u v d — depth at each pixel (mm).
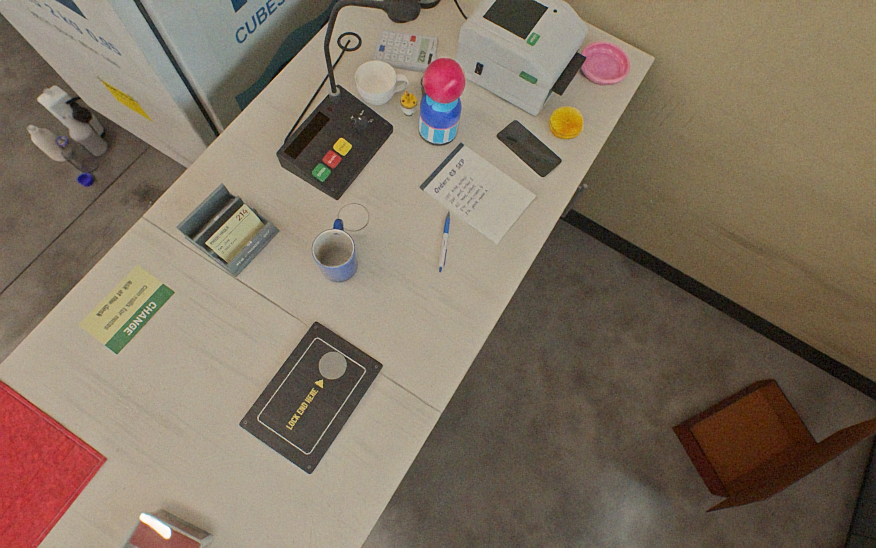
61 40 1289
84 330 894
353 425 870
